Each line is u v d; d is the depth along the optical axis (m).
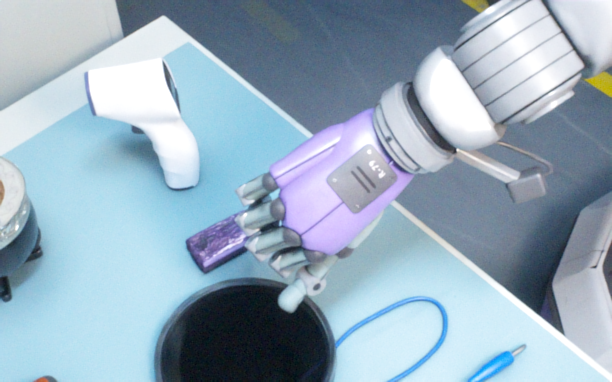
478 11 2.218
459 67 0.642
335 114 2.041
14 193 0.808
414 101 0.656
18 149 0.975
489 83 0.625
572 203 1.883
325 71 2.118
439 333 0.834
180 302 0.861
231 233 0.881
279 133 0.977
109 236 0.906
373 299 0.857
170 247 0.897
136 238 0.904
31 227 0.830
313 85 2.094
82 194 0.937
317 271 0.721
